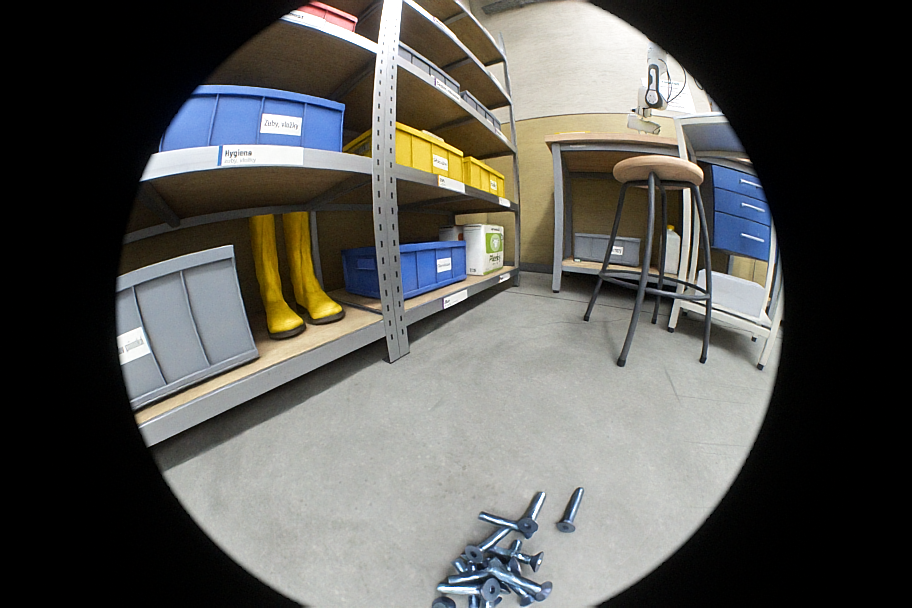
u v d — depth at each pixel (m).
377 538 0.162
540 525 0.170
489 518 0.172
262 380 0.291
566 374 0.468
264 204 0.536
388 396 0.430
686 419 0.245
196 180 0.201
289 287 0.723
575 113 1.203
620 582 0.067
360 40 0.259
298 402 0.387
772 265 0.257
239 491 0.163
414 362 0.560
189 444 0.190
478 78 0.782
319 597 0.072
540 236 1.731
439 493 0.230
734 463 0.107
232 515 0.122
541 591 0.079
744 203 0.384
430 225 1.349
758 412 0.143
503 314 0.877
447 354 0.595
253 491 0.174
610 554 0.105
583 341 0.613
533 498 0.209
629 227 1.287
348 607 0.070
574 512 0.167
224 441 0.237
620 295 1.090
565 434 0.306
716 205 0.508
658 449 0.218
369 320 0.523
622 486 0.187
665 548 0.075
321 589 0.082
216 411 0.214
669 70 0.535
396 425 0.353
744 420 0.157
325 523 0.167
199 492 0.122
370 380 0.482
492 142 1.006
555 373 0.477
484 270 1.034
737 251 0.483
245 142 0.232
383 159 0.426
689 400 0.284
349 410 0.382
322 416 0.358
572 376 0.457
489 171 0.990
